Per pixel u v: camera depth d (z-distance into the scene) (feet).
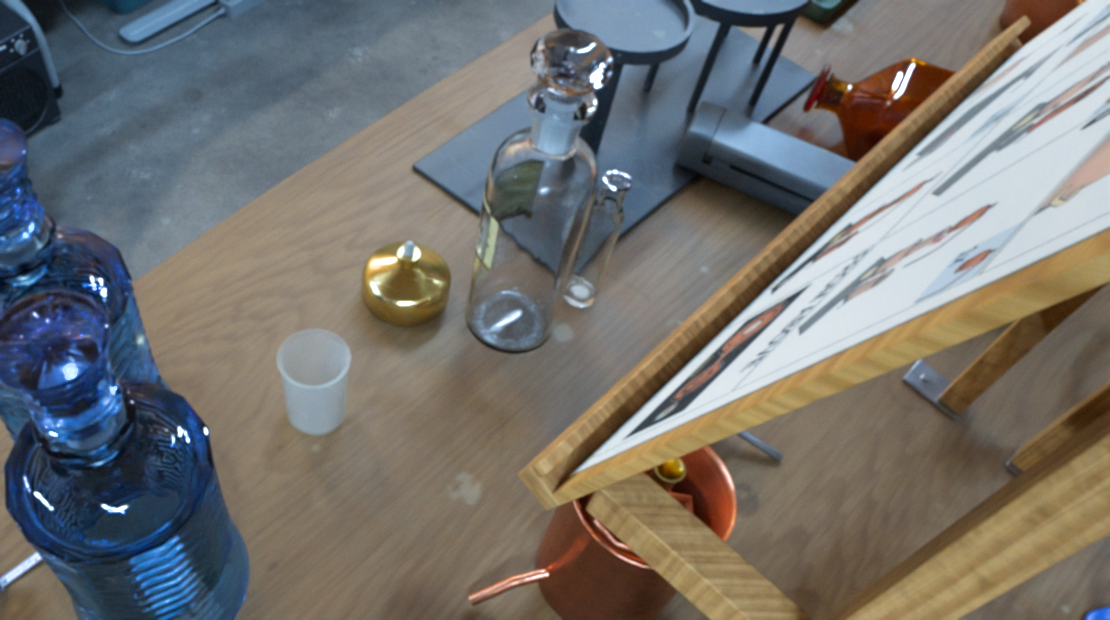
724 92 2.418
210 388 2.026
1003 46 1.465
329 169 2.289
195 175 6.144
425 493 1.930
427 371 2.047
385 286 2.015
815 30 2.563
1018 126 0.927
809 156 2.160
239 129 6.326
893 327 0.644
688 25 1.907
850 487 1.951
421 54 6.671
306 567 1.864
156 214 6.002
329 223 2.216
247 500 1.921
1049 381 2.075
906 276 0.737
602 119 2.192
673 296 2.143
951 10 2.610
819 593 1.853
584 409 2.014
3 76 5.842
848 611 0.938
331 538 1.889
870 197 1.292
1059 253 0.517
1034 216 0.610
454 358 2.061
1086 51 1.014
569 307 2.123
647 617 1.736
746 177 2.193
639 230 2.224
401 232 2.206
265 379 2.035
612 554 1.501
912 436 2.006
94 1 6.937
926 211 0.903
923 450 1.992
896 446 1.994
